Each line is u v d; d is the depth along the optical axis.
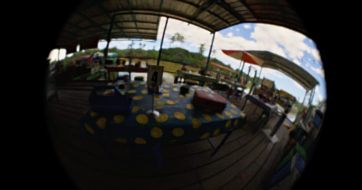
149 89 0.730
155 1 1.376
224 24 2.255
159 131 0.381
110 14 1.353
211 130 0.517
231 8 1.244
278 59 2.428
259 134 1.460
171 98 0.659
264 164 0.702
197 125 0.452
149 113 0.419
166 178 0.606
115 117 0.328
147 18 2.367
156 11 1.891
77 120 0.658
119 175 0.459
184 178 0.640
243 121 0.673
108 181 0.314
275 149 0.942
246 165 0.775
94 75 3.471
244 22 1.523
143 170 0.618
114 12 1.348
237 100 3.545
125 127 0.313
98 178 0.264
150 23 2.838
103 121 0.275
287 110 1.037
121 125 0.305
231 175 0.668
